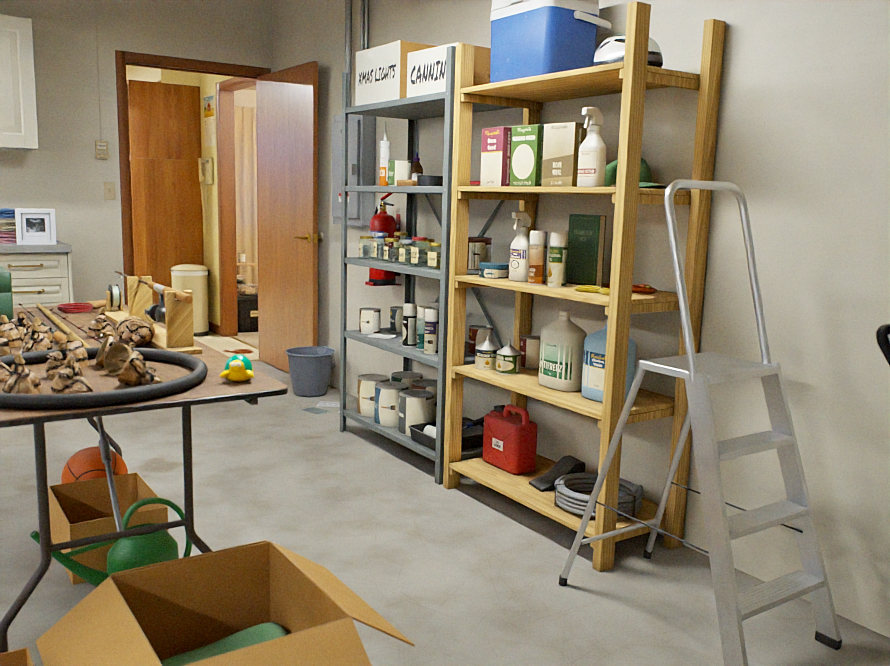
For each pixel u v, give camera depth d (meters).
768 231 2.617
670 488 2.746
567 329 2.984
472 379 4.030
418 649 2.252
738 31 2.656
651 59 2.649
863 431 2.405
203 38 5.480
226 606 2.087
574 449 3.451
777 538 2.670
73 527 2.536
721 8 2.702
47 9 4.943
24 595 2.025
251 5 5.625
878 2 2.281
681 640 2.337
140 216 6.980
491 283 3.137
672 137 2.907
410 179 3.866
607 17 3.123
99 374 2.179
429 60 3.483
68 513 2.903
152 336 2.589
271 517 3.142
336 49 4.964
